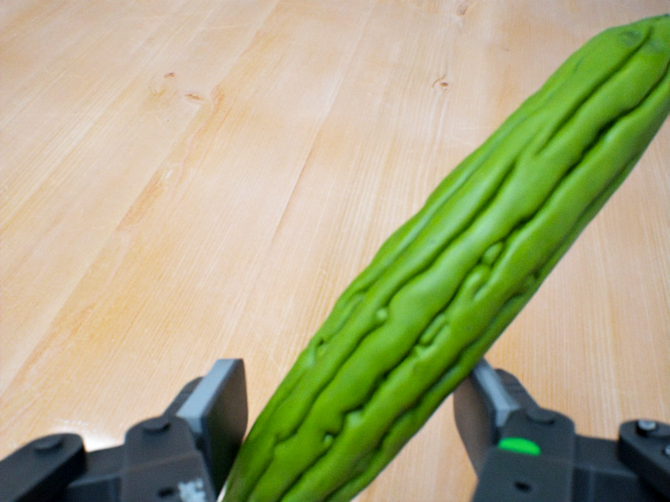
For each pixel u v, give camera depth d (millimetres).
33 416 261
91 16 495
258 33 505
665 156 448
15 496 78
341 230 359
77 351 285
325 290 327
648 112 119
